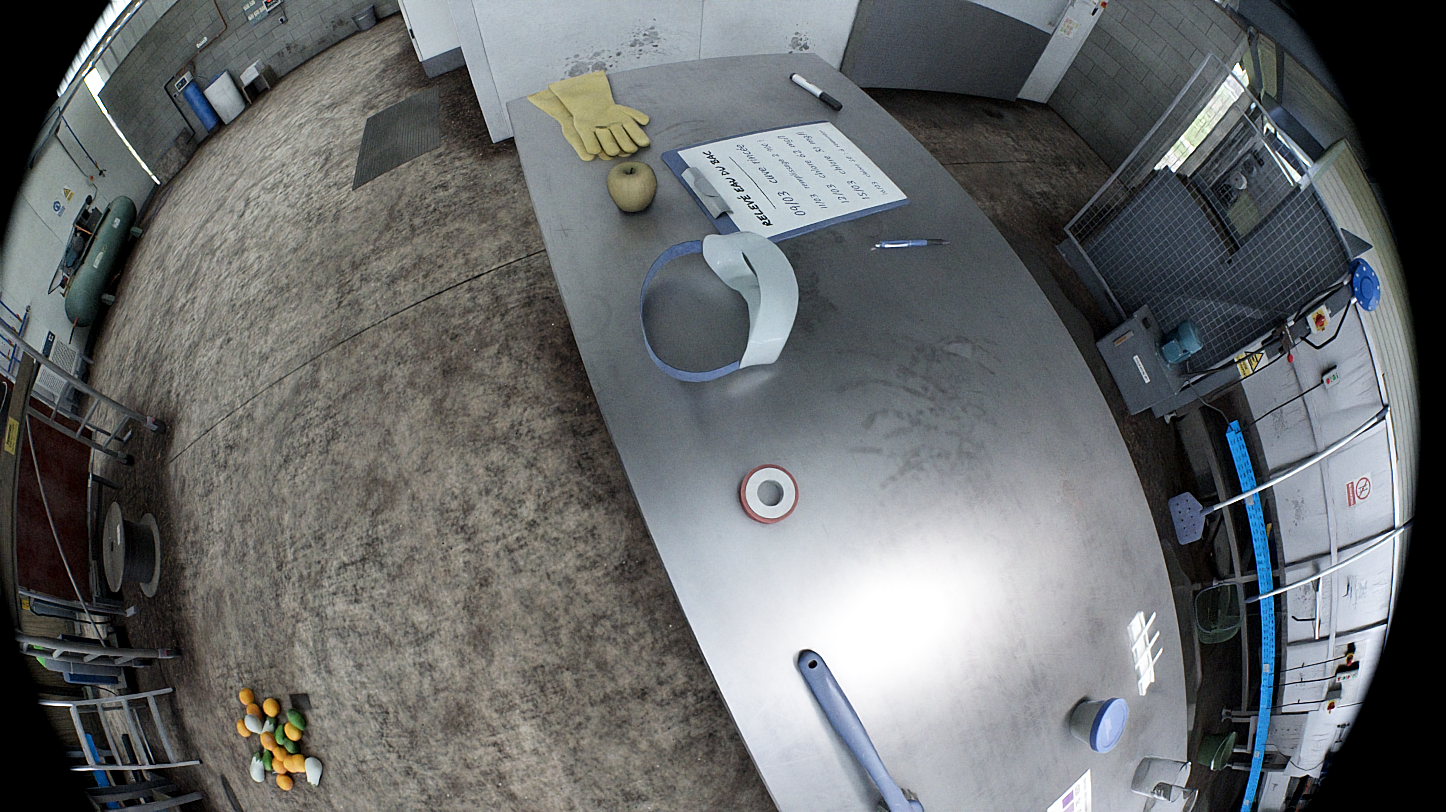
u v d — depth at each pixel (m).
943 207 0.573
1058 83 2.491
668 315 0.468
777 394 0.444
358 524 1.180
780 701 0.342
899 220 0.550
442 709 1.009
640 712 1.071
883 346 0.473
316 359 1.372
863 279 0.504
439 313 1.466
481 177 1.733
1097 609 0.373
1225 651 1.043
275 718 0.849
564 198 0.524
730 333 0.465
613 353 0.449
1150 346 1.301
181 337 1.363
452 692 1.034
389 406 1.330
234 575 1.025
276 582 1.057
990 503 0.416
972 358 0.478
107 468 0.974
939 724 0.333
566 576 1.194
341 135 1.944
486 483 1.269
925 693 0.345
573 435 1.340
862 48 1.896
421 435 1.304
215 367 1.320
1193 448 1.506
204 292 1.478
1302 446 0.584
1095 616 0.370
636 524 1.261
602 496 1.282
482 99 1.564
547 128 0.583
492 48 1.342
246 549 1.074
